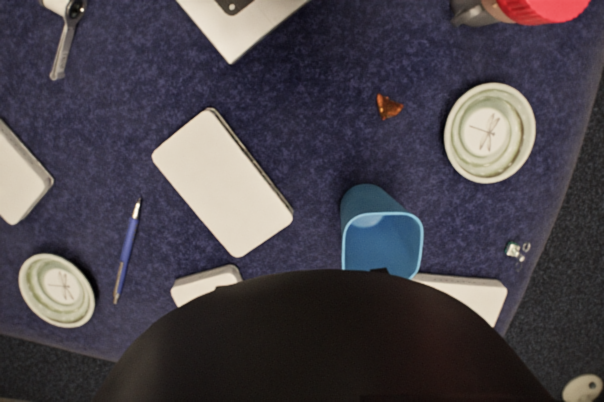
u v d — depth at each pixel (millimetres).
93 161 384
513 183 405
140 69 357
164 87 363
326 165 394
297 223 412
